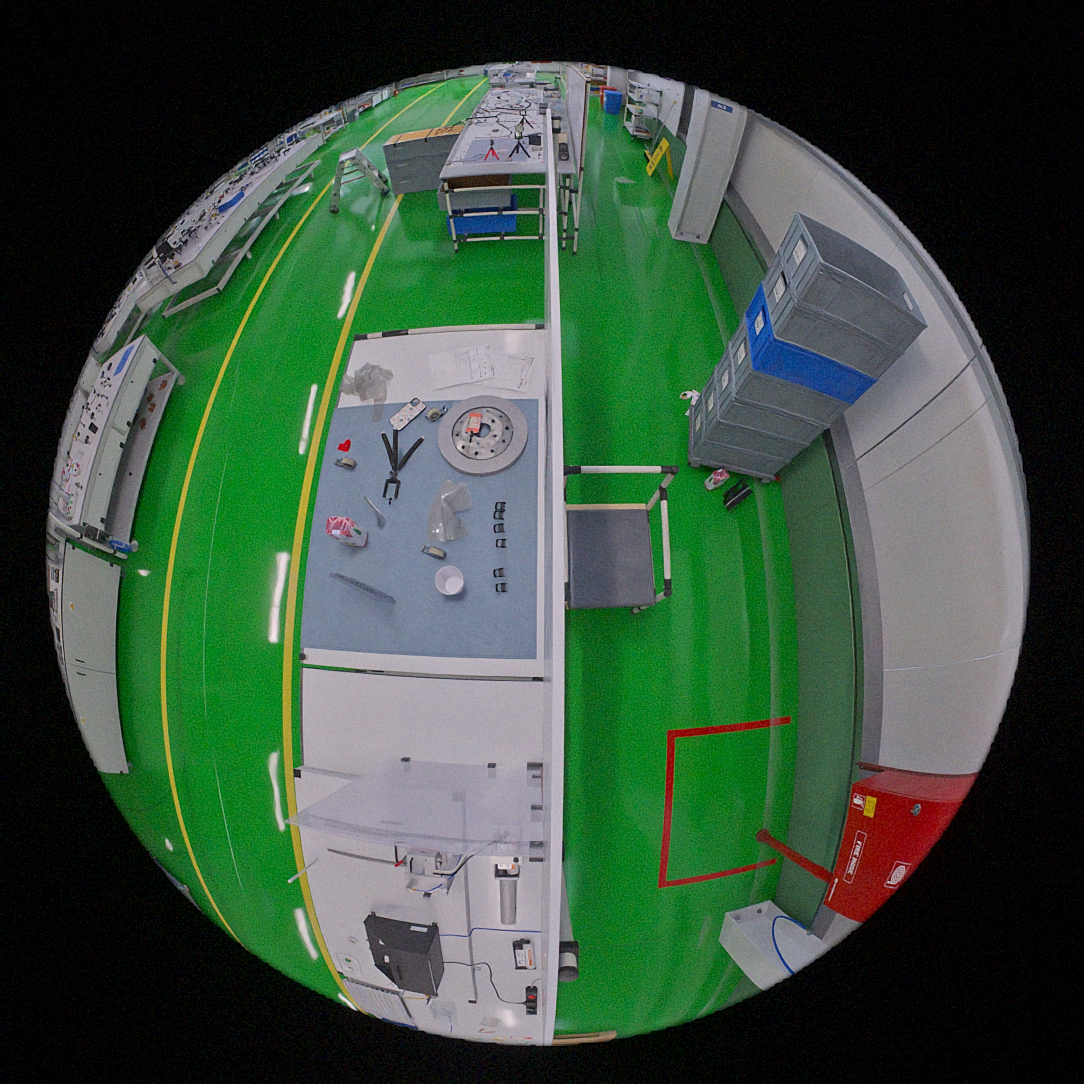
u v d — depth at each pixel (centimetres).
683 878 215.5
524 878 136.5
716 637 253.7
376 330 309.2
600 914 209.9
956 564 125.9
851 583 200.8
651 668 249.5
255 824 218.3
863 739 167.0
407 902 125.6
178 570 261.2
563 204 319.5
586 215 349.0
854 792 133.2
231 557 264.0
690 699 244.8
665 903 210.8
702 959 194.0
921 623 149.4
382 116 490.3
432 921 123.5
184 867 194.8
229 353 310.5
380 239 342.0
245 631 251.8
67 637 157.5
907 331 111.1
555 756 41.9
